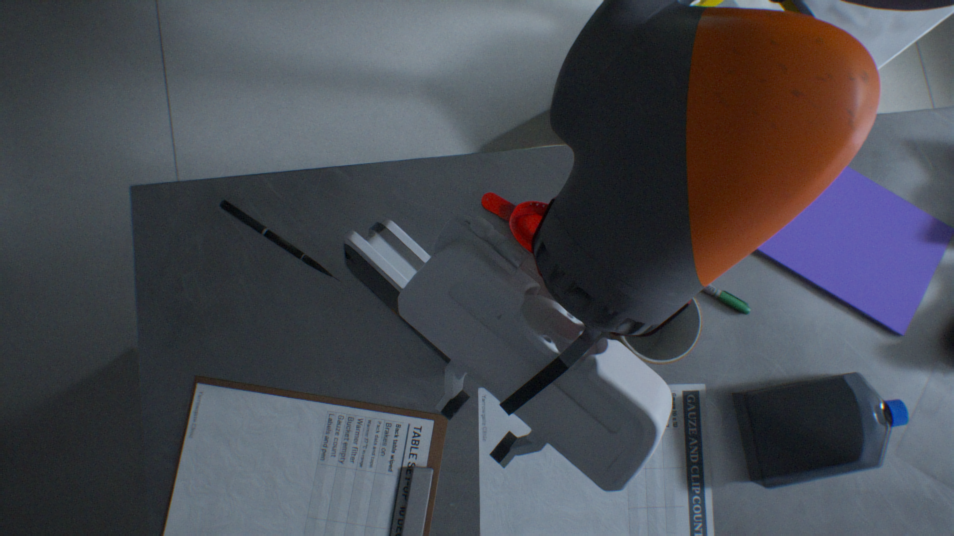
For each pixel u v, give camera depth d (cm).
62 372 171.9
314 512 88.9
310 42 188.5
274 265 93.5
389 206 95.7
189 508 88.0
